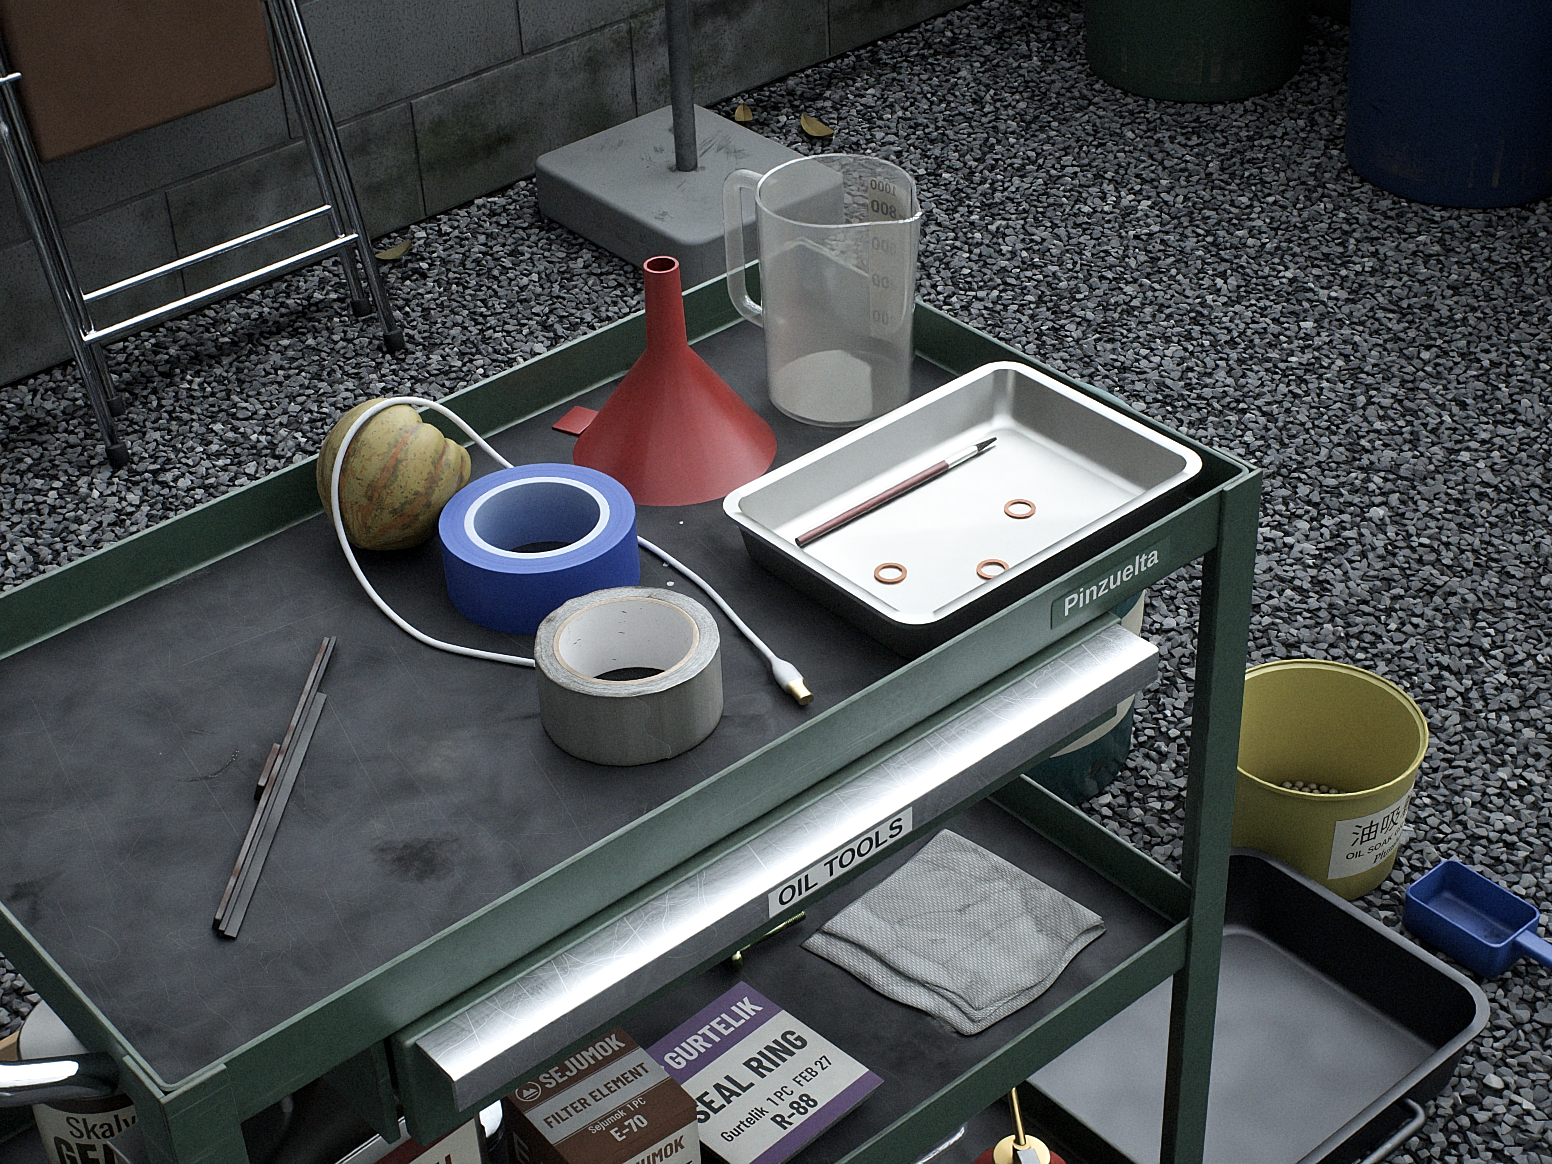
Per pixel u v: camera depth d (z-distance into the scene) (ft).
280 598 5.007
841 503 5.174
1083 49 13.515
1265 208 11.962
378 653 4.845
